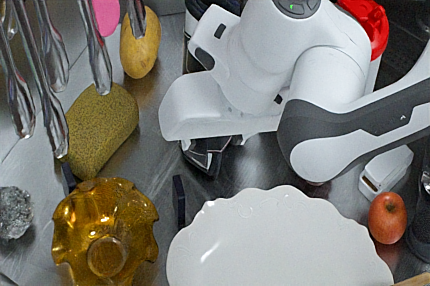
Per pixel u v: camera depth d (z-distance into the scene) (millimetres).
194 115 1522
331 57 1419
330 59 1417
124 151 1874
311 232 1792
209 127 1579
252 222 1795
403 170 1865
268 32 1401
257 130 1629
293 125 1390
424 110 1327
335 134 1372
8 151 1859
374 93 1354
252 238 1790
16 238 1782
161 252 1782
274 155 1885
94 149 1817
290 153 1404
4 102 1792
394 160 1852
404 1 2297
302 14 1385
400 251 1805
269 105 1527
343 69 1416
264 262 1771
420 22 2259
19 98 1352
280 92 1586
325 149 1383
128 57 1906
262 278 1757
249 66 1458
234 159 1877
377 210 1775
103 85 1489
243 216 1793
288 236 1793
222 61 1489
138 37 1546
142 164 1863
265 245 1786
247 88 1479
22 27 1328
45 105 1395
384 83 1974
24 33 1333
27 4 1752
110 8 1457
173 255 1732
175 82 1538
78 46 1956
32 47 1349
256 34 1415
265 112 1599
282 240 1791
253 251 1780
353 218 1831
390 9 2284
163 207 1824
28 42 1342
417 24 2264
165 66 1968
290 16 1379
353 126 1361
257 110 1516
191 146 1632
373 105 1346
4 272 1750
